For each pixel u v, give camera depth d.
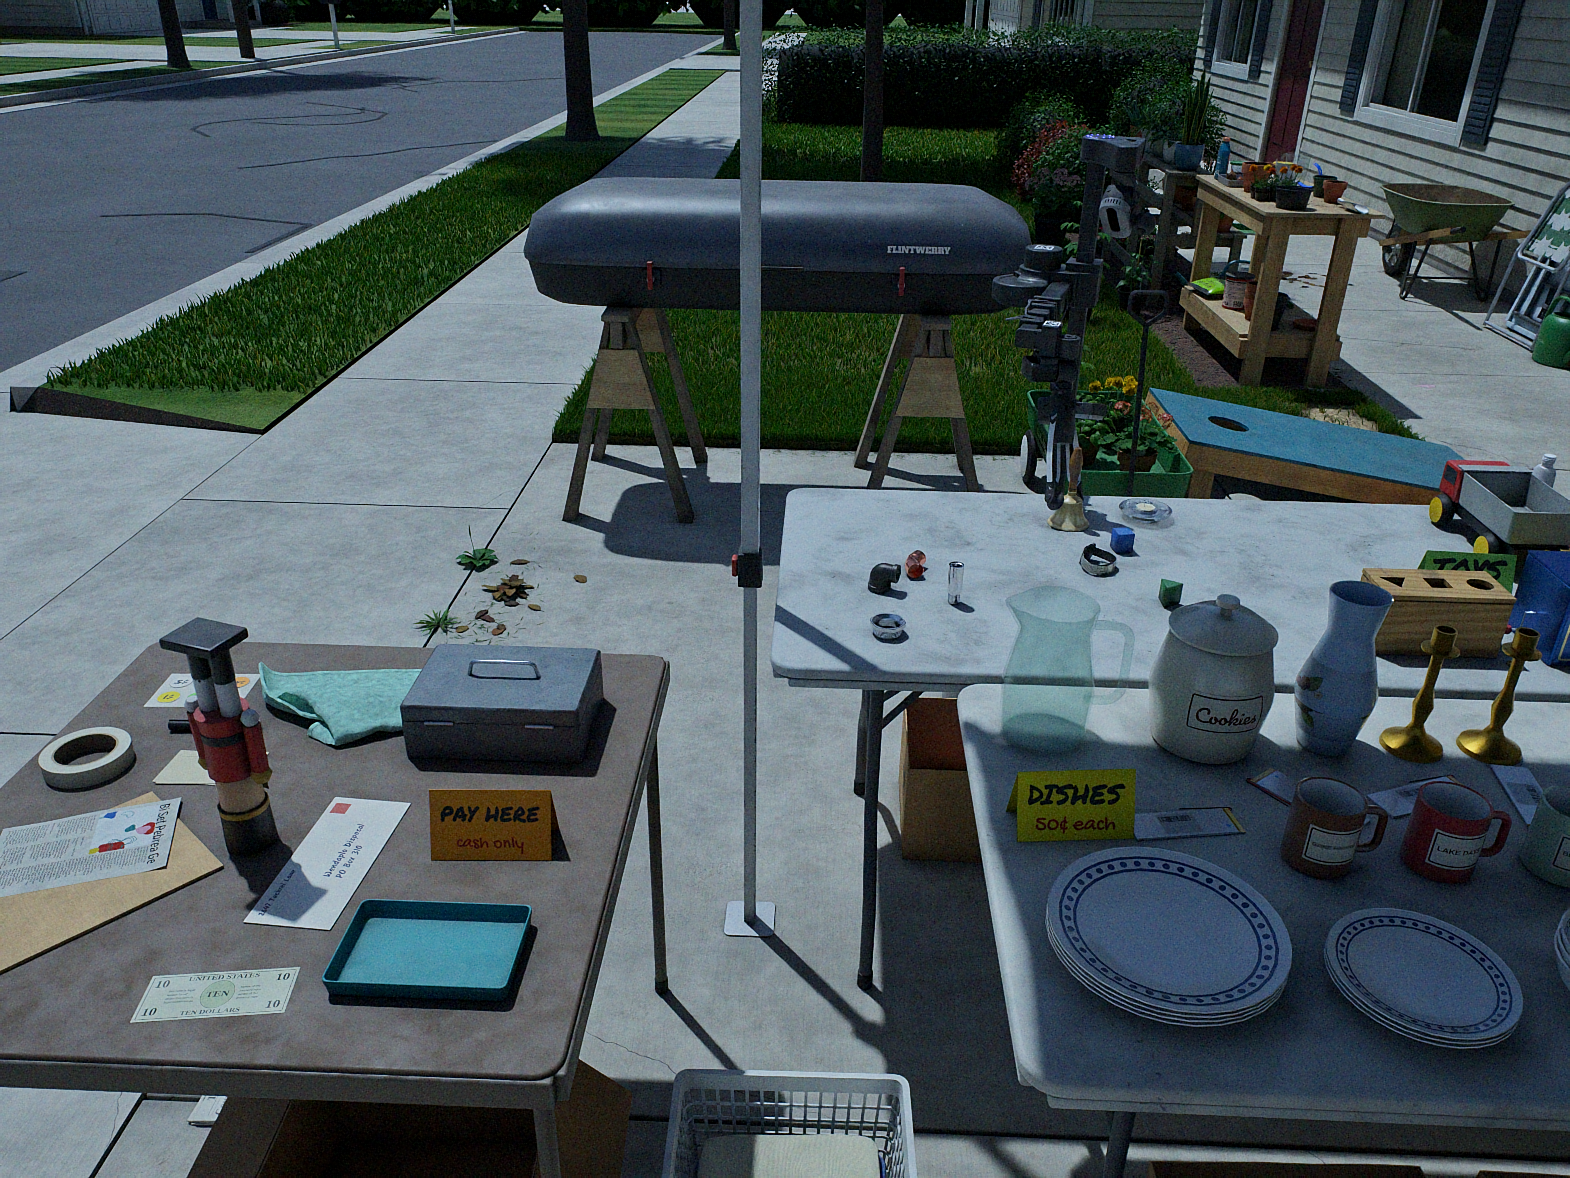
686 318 6.561
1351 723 1.635
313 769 1.659
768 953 2.345
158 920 1.390
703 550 4.004
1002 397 5.398
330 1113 1.902
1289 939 1.296
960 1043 2.153
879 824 2.711
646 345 4.605
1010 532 2.353
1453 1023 1.219
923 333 3.858
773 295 3.857
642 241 3.789
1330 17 10.159
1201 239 6.360
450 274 7.420
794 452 4.854
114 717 1.767
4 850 1.491
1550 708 1.801
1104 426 4.064
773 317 6.533
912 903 2.479
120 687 1.842
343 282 7.246
